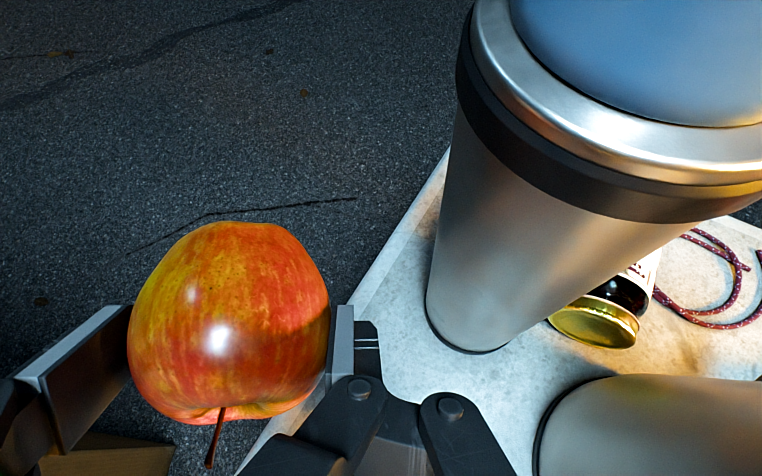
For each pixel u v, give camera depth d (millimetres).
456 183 183
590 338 365
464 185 173
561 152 112
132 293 1197
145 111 1547
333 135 1471
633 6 87
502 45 120
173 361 95
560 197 123
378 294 410
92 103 1573
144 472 877
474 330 299
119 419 1036
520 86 113
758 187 107
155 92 1595
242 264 108
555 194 124
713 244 430
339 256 1243
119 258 1253
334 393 82
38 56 1711
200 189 1370
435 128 1478
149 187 1378
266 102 1556
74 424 94
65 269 1238
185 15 1825
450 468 65
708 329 387
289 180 1380
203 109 1545
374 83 1594
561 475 286
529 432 349
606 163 107
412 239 439
